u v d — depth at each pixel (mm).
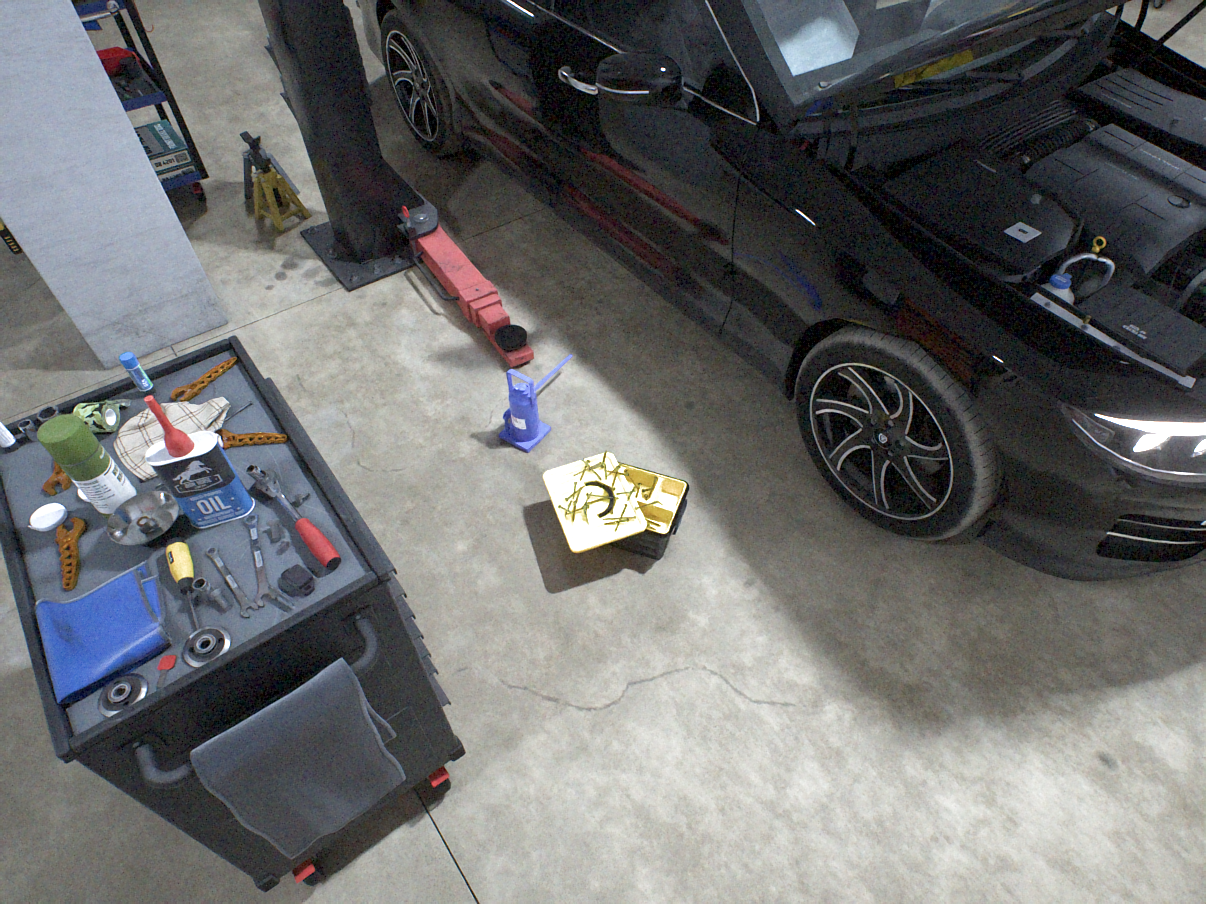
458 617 2228
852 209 2015
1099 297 1952
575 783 1921
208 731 1192
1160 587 2293
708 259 2506
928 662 2135
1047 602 2260
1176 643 2173
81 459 1189
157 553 1256
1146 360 1807
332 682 1166
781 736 1999
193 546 1265
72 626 1150
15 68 2232
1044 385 1739
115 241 2669
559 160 3001
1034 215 2045
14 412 2777
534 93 2860
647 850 1820
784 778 1929
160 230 2737
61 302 2682
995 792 1907
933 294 1875
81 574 1230
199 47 4934
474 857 1810
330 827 1397
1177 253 2135
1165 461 1767
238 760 1114
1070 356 1743
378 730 1401
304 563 1243
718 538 2411
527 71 2839
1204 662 2135
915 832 1846
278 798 1242
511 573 2327
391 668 1401
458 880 1779
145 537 1254
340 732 1237
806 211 2075
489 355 2979
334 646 1257
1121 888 1767
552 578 2315
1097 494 1806
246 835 1440
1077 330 1815
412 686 1485
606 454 2425
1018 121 2360
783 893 1761
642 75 2103
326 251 3408
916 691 2080
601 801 1893
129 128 2493
